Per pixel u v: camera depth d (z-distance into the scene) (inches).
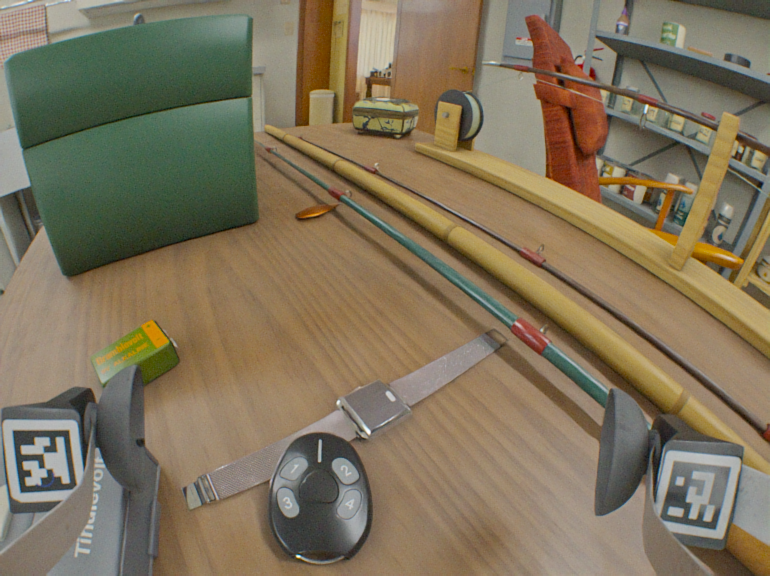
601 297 9.91
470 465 5.39
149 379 6.01
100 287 8.43
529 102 75.23
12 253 49.74
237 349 7.19
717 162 8.20
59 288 8.16
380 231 12.16
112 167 7.97
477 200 15.69
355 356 7.36
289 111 96.13
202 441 5.27
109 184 8.17
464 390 6.78
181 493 4.40
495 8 70.14
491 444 5.74
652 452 2.62
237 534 4.06
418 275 10.06
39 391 5.16
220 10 66.34
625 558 3.65
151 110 7.83
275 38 79.75
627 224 14.37
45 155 6.37
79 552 2.45
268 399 6.24
